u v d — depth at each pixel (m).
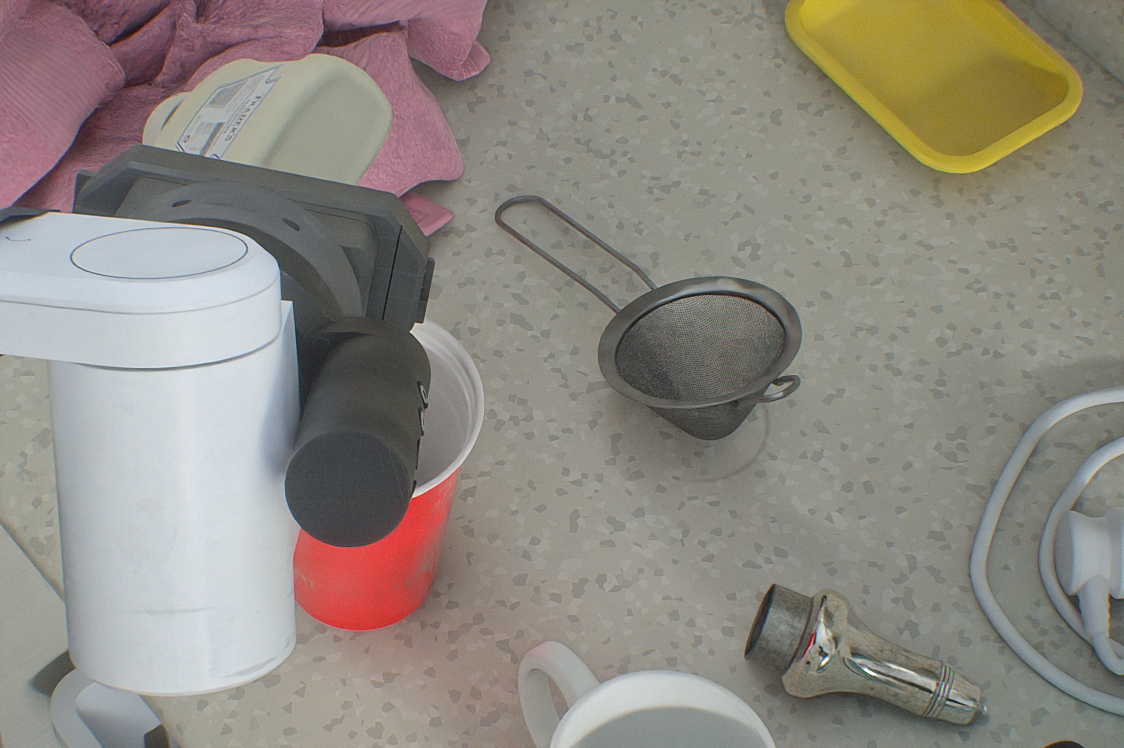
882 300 1.217
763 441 1.171
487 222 1.237
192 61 1.224
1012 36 1.292
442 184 1.249
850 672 1.076
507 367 1.190
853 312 1.213
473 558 1.134
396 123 1.215
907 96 1.282
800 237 1.236
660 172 1.256
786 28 1.289
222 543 0.758
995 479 1.163
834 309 1.213
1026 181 1.259
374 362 0.793
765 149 1.266
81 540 0.763
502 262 1.224
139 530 0.752
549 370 1.190
